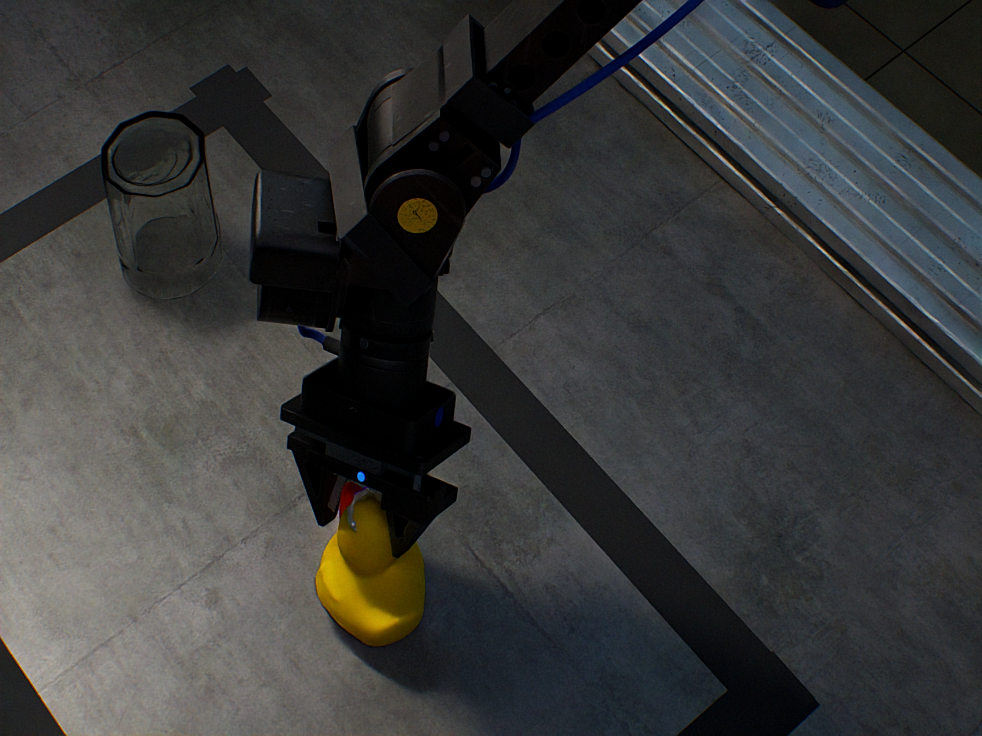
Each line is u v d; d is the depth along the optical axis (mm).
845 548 1269
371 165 1070
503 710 1199
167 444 1324
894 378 1355
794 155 1427
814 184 1419
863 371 1358
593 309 1394
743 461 1312
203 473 1309
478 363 1365
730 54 1504
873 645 1225
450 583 1255
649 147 1492
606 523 1282
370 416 1148
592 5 1041
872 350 1370
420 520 1143
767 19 1517
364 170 1124
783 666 1216
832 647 1225
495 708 1200
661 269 1417
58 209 1456
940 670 1214
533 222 1446
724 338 1377
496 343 1376
